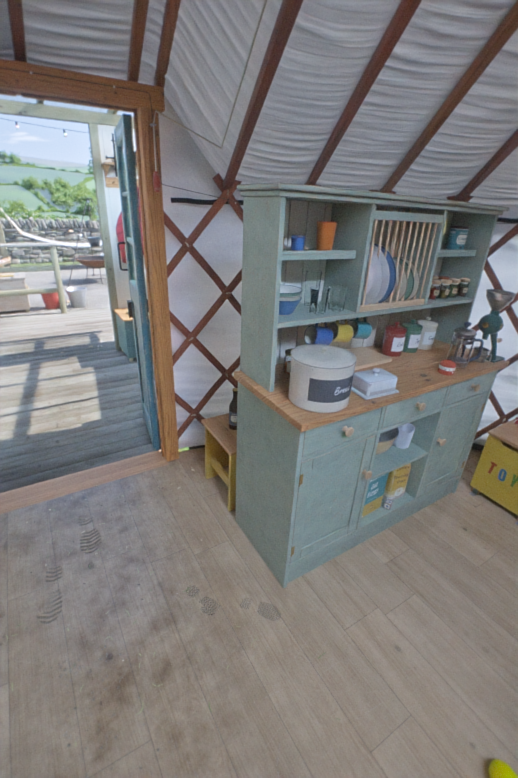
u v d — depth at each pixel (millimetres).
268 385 1385
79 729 1119
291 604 1534
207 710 1185
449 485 2146
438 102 1325
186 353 2174
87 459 2341
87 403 2987
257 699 1220
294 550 1523
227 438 1918
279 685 1261
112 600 1510
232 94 1338
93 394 3129
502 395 2419
